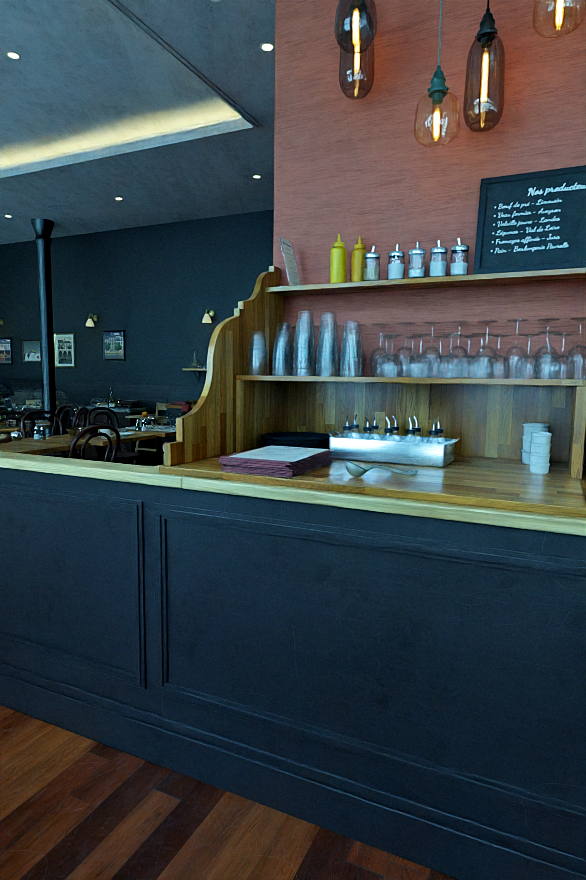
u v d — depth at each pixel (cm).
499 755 136.2
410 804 146.4
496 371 199.4
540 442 167.3
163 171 551.0
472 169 196.5
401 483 149.6
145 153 506.7
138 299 770.0
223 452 199.3
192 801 167.0
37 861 145.8
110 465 186.3
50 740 193.9
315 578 153.0
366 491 144.5
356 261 210.2
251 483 158.3
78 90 427.1
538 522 125.3
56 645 199.8
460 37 194.1
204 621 170.6
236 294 703.9
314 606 154.0
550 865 131.9
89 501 184.4
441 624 139.2
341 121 214.7
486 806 138.8
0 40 364.1
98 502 182.7
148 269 758.1
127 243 769.0
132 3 302.0
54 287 834.4
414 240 207.2
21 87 423.7
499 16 188.3
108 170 550.2
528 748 133.1
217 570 166.7
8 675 211.2
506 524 128.3
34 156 558.4
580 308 186.3
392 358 215.0
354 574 148.0
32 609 203.4
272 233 674.9
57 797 167.9
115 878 141.2
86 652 193.6
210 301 721.1
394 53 204.0
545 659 129.5
